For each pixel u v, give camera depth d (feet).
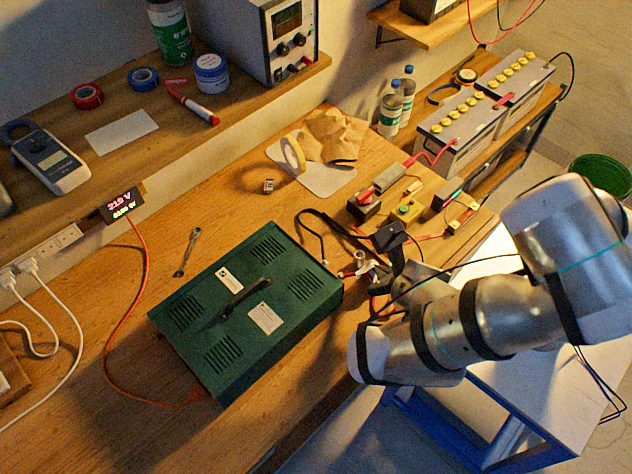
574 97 7.061
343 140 4.679
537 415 3.332
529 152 7.559
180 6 2.757
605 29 6.198
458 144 5.080
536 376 3.489
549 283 1.658
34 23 2.611
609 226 1.612
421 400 5.293
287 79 2.917
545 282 1.698
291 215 4.218
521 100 5.674
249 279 3.461
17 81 2.736
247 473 3.075
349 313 3.669
